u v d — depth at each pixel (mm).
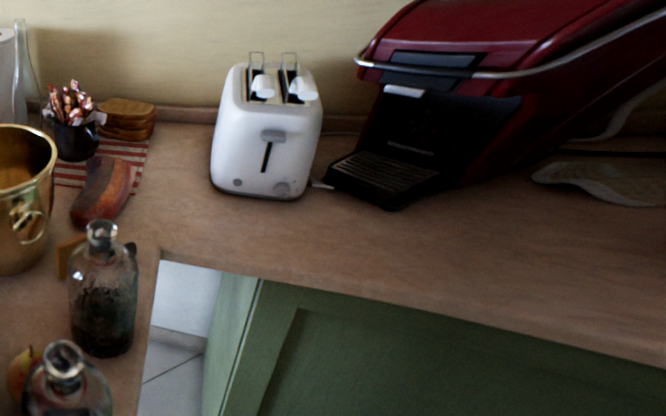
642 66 721
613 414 697
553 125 760
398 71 692
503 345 674
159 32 1024
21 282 741
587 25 613
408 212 773
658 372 643
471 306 639
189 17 983
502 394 728
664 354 614
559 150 843
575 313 631
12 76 1098
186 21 990
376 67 710
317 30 909
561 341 634
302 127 740
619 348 622
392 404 809
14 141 797
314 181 857
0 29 1120
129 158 998
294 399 893
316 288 704
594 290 657
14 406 574
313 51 932
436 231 736
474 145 761
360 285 673
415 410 799
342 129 980
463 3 677
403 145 820
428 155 801
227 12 950
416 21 693
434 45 672
